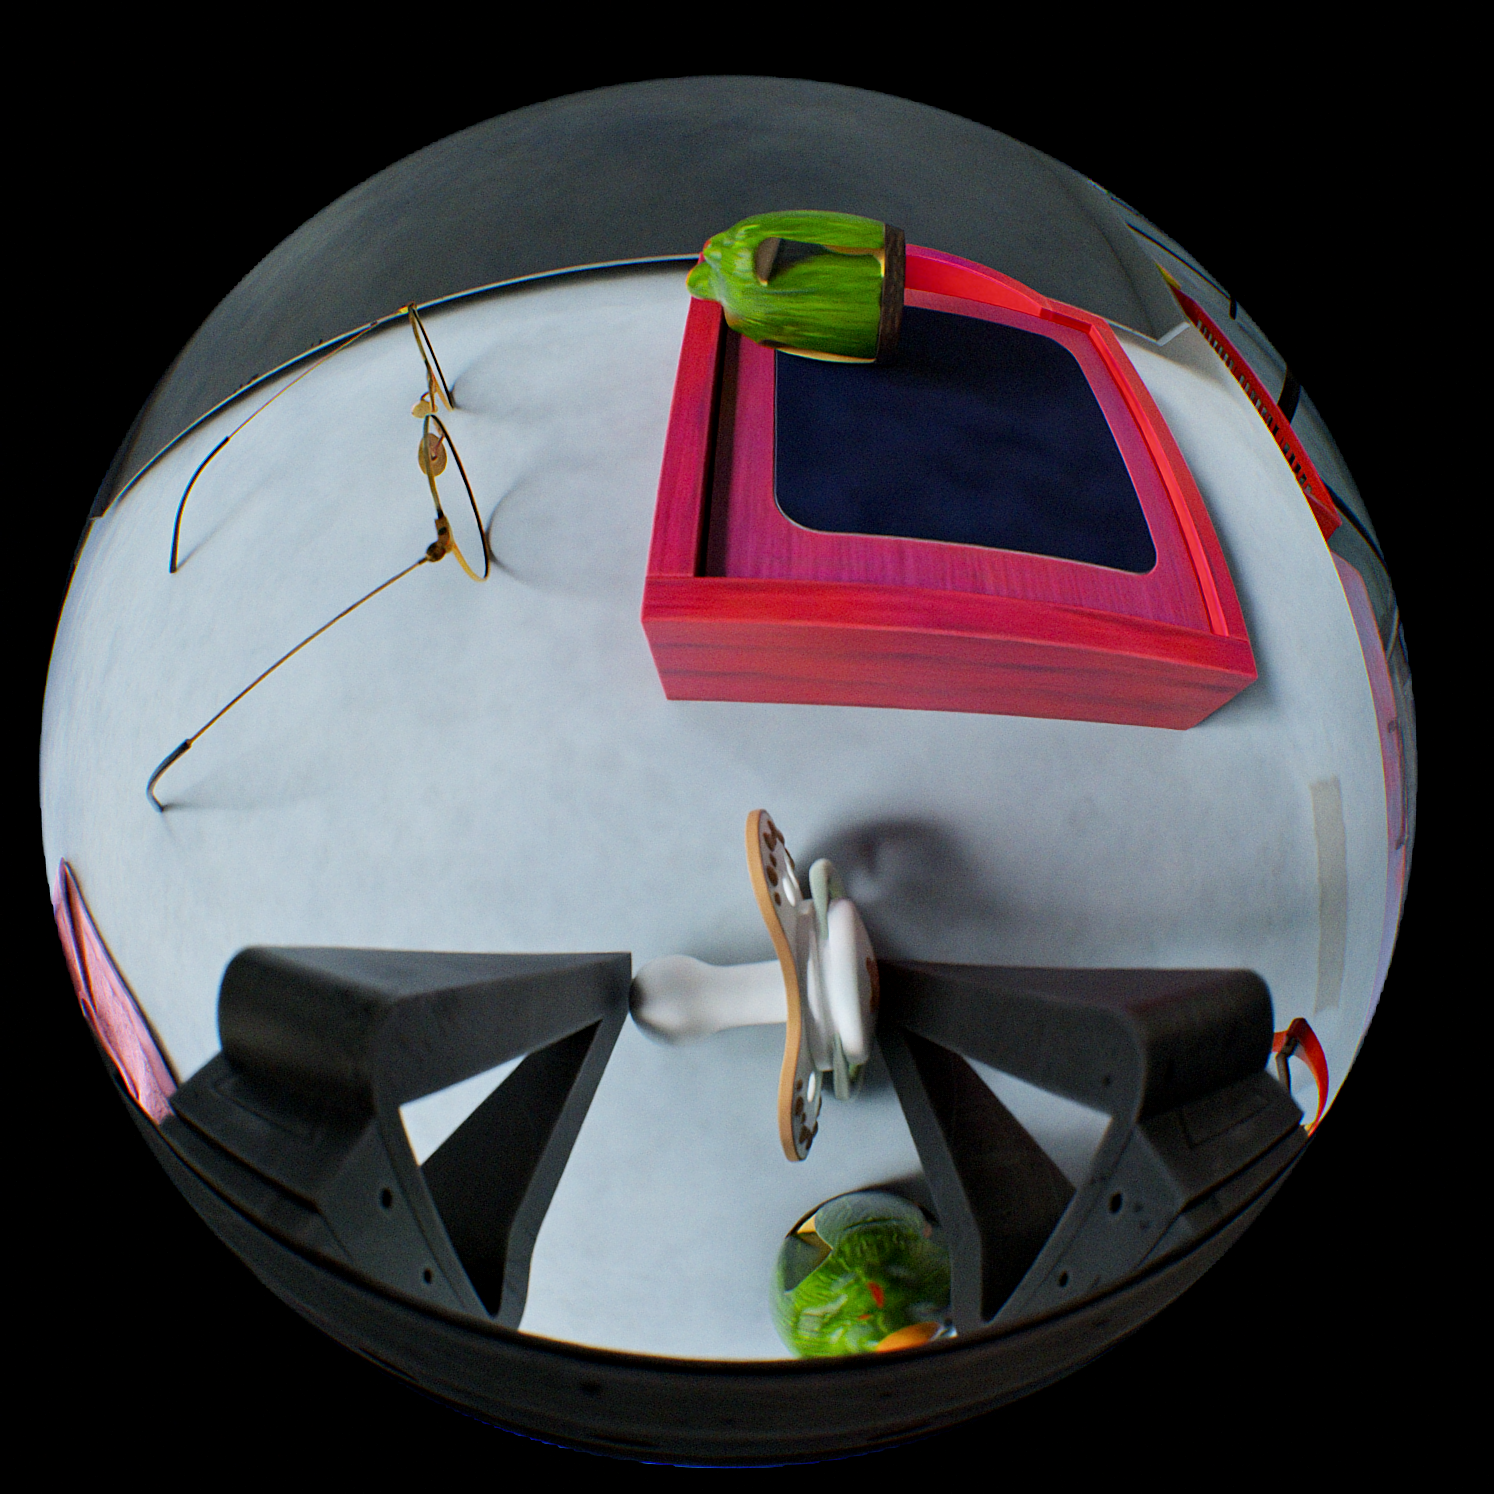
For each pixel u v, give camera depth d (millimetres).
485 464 157
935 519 111
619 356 166
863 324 100
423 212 161
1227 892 118
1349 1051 92
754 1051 117
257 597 151
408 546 151
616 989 106
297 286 166
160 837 133
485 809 131
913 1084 88
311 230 156
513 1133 74
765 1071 115
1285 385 462
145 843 133
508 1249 57
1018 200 150
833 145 151
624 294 177
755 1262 104
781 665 117
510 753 134
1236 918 116
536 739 135
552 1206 108
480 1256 56
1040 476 114
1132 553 109
